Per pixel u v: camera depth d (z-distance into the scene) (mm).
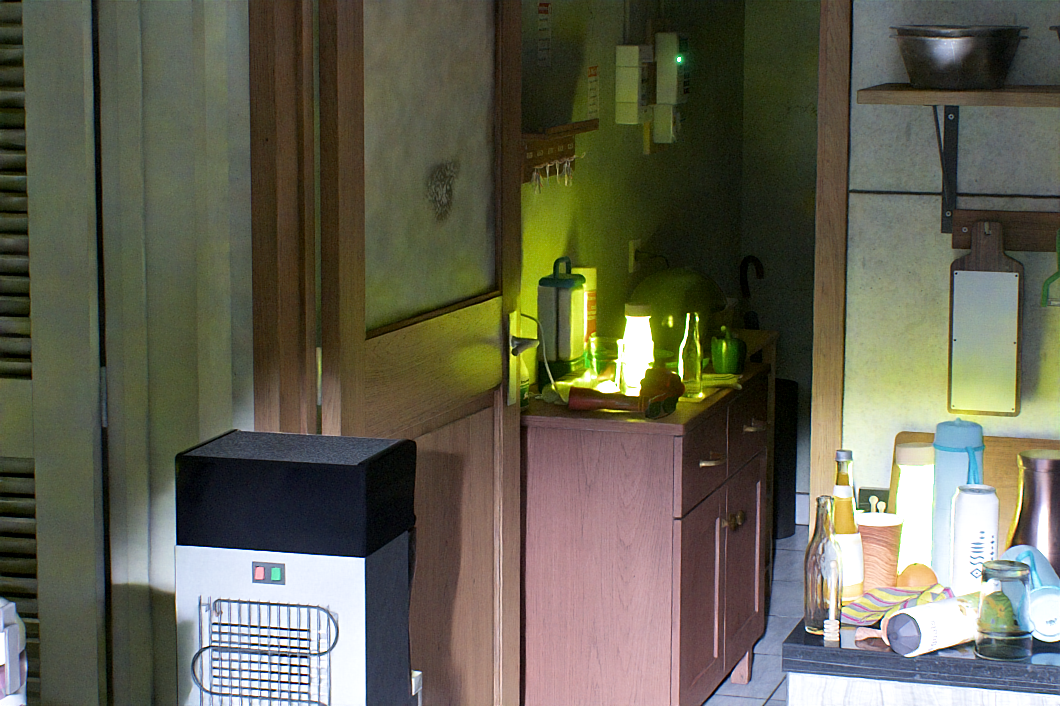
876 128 3889
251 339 4250
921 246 3894
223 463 3856
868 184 3905
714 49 7547
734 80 7825
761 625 6277
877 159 3895
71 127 4077
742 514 5852
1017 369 3843
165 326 4127
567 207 6142
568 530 5484
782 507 7886
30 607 4237
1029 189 3834
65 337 4134
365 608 3829
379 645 3901
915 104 3607
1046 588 3411
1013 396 3852
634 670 5486
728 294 7891
